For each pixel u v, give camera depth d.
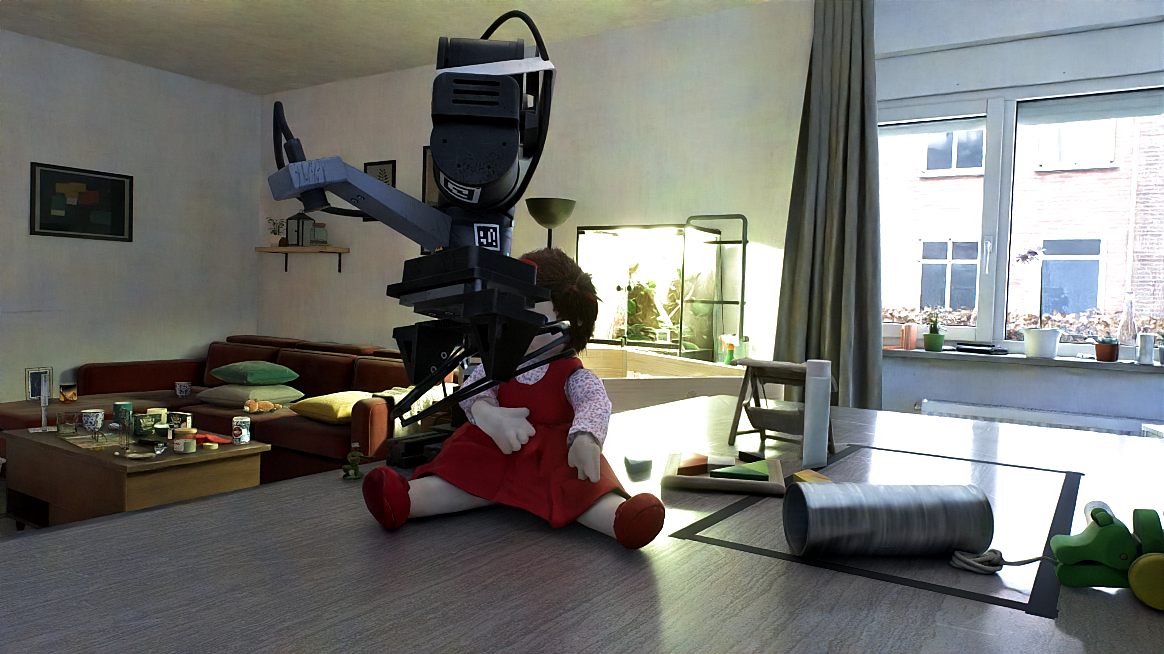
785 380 1.448
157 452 3.191
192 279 5.721
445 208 0.571
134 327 5.399
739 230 3.976
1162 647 0.637
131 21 4.478
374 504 0.871
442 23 4.341
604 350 3.676
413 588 0.711
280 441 4.087
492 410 0.940
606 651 0.597
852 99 3.346
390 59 5.046
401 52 4.891
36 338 4.912
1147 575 0.715
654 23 4.228
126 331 5.356
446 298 0.537
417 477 0.947
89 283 5.150
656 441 1.493
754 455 1.217
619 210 4.359
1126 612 0.710
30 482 3.431
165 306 5.568
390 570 0.755
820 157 3.453
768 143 3.889
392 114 5.324
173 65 5.349
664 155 4.203
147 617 0.631
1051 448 1.560
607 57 4.391
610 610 0.676
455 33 4.501
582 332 0.968
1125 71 3.151
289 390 4.734
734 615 0.674
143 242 5.422
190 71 5.486
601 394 0.948
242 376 4.532
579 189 4.503
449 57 0.585
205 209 5.778
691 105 4.114
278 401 4.648
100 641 0.586
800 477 1.146
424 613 0.657
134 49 5.013
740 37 3.963
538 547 0.839
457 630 0.625
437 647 0.594
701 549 0.851
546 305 0.946
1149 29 3.107
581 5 4.006
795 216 3.537
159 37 4.752
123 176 5.279
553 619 0.653
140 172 5.384
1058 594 0.749
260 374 4.562
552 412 0.960
